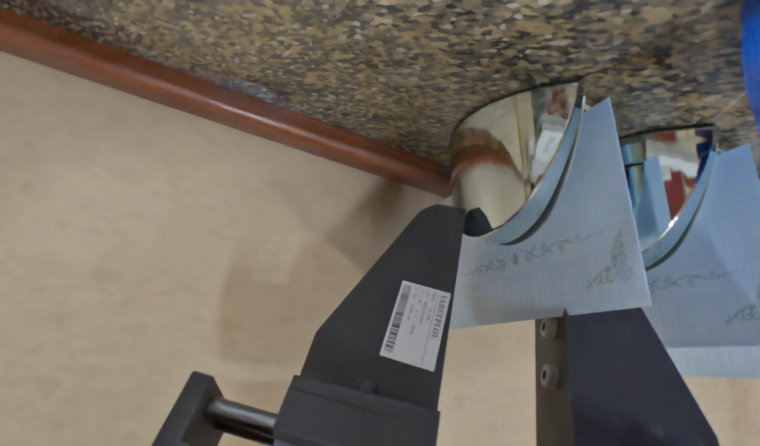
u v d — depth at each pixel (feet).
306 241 0.589
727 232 0.410
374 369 0.350
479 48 0.387
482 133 0.461
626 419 0.336
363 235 0.619
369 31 0.394
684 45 0.339
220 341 0.529
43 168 0.501
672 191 0.430
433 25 0.371
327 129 0.574
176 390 0.503
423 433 0.299
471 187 0.475
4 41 0.477
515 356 0.664
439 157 0.607
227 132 0.582
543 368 0.394
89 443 0.466
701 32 0.325
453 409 0.613
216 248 0.548
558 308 0.408
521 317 0.453
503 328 0.667
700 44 0.335
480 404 0.629
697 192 0.422
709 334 0.416
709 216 0.426
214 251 0.547
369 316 0.383
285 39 0.428
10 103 0.503
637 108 0.423
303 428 0.296
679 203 0.425
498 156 0.439
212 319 0.531
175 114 0.563
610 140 0.373
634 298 0.339
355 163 0.603
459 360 0.631
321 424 0.299
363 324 0.377
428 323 0.380
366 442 0.293
